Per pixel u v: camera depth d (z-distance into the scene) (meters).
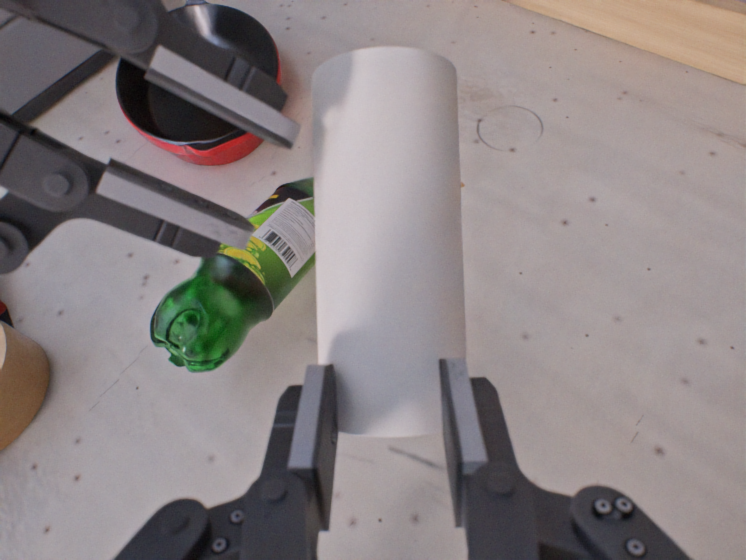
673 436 0.333
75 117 0.594
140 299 0.450
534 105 0.500
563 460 0.335
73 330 0.443
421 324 0.144
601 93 0.495
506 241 0.426
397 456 0.352
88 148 0.563
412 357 0.143
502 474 0.104
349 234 0.147
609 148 0.460
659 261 0.397
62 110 0.605
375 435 0.143
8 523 0.366
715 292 0.378
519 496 0.101
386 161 0.145
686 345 0.362
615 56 0.518
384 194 0.144
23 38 0.550
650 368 0.357
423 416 0.143
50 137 0.129
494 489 0.101
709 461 0.323
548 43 0.542
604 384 0.356
